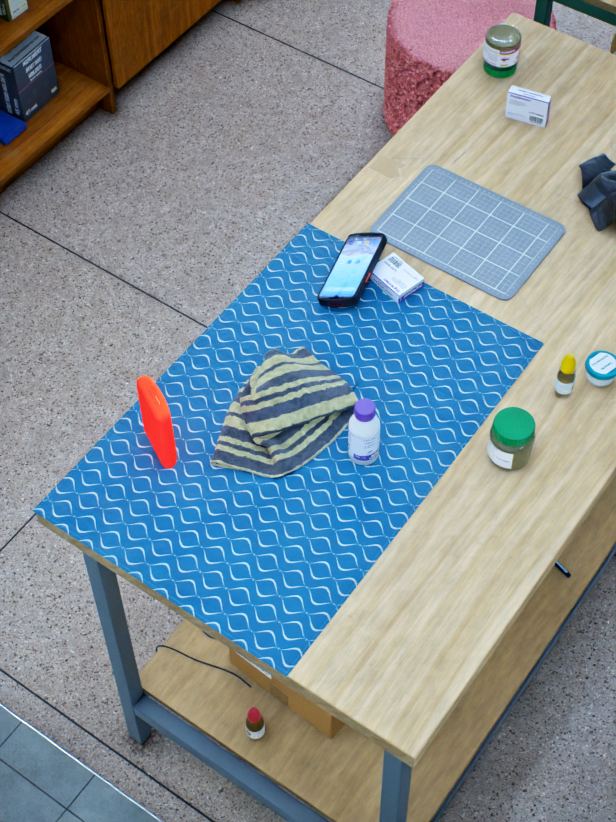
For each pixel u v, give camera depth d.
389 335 2.498
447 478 2.318
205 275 3.753
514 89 2.784
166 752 2.962
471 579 2.206
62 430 3.460
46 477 3.379
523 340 2.486
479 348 2.477
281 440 2.356
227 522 2.274
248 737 2.764
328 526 2.266
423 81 3.792
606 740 2.961
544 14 3.190
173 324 3.654
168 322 3.658
